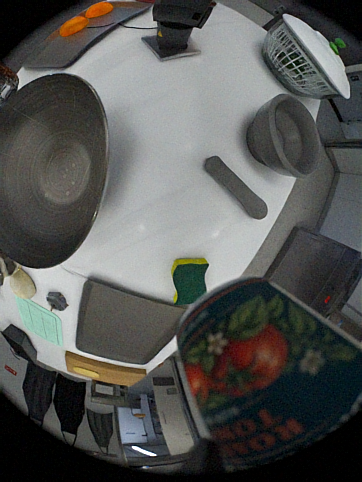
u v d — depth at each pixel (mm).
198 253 288
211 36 139
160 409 1261
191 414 833
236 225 292
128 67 143
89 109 121
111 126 178
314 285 1028
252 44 157
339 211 1417
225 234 291
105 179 112
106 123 96
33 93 57
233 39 147
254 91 211
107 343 309
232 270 328
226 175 223
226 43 152
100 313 271
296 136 215
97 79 136
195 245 280
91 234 221
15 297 185
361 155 887
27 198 145
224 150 239
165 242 262
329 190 1640
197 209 259
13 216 120
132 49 125
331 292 837
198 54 159
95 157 174
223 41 149
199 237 277
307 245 1282
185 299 284
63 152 165
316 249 1166
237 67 183
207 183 250
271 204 302
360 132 1083
